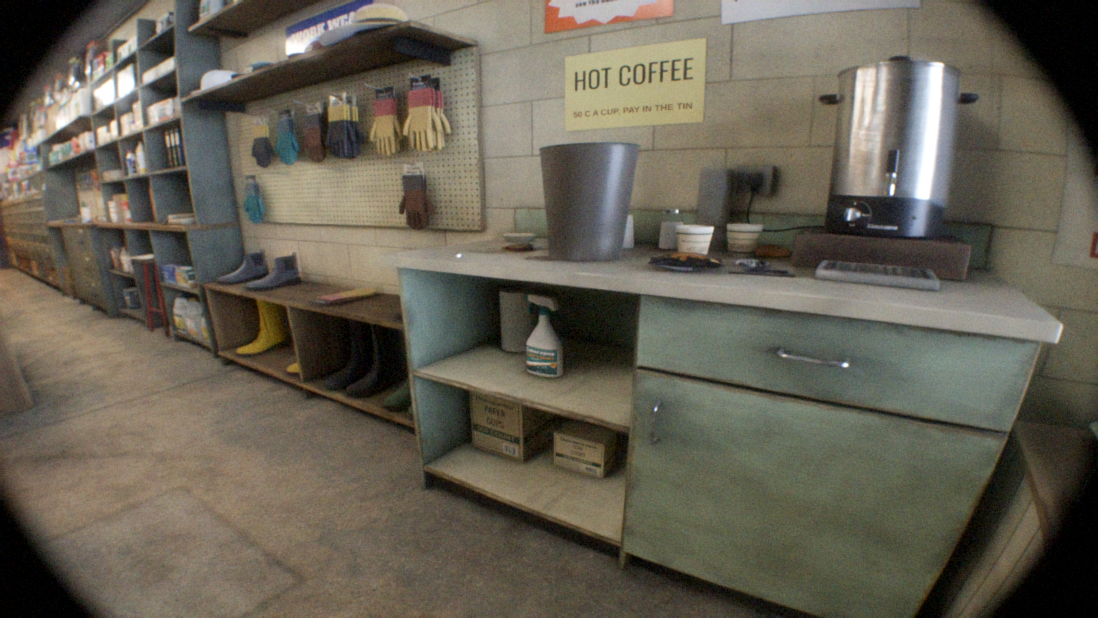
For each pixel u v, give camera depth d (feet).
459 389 5.238
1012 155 3.102
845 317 2.475
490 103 5.369
